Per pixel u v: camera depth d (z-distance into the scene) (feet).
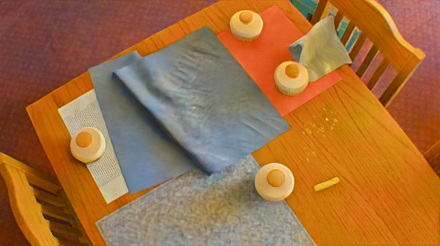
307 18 5.606
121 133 3.489
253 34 3.751
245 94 3.623
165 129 3.457
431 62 6.574
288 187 3.148
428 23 6.916
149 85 3.654
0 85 6.537
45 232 3.021
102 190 3.302
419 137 6.027
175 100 3.580
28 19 7.089
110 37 6.848
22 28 7.011
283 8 4.005
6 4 7.276
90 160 3.305
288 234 3.125
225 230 3.150
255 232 3.138
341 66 3.730
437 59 6.599
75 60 6.684
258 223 3.166
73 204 3.256
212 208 3.222
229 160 3.360
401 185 3.264
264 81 3.675
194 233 3.144
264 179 3.178
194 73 3.715
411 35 6.801
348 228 3.139
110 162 3.398
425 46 6.707
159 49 3.832
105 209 3.239
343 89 3.634
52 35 6.914
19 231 5.543
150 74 3.690
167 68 3.739
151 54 3.788
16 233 5.530
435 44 6.727
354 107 3.561
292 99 3.600
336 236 3.117
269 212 3.199
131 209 3.225
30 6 7.217
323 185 3.247
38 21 7.058
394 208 3.188
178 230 3.155
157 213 3.211
